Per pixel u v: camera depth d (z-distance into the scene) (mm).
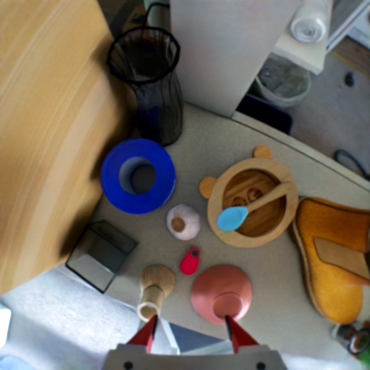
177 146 362
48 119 154
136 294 352
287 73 1038
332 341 337
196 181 359
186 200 358
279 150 359
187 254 345
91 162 270
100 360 1234
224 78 253
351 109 1282
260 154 305
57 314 1256
